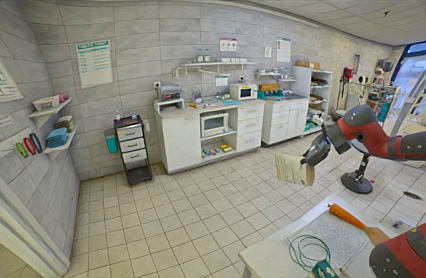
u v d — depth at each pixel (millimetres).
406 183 2161
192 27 2408
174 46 2417
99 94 2198
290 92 3625
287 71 3522
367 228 737
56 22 1627
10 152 992
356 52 4603
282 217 1899
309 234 794
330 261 638
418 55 5413
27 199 1040
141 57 2277
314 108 3995
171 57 2463
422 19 3109
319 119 589
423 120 4689
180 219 1934
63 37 1706
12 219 912
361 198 1981
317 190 2245
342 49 4193
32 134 1191
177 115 2314
